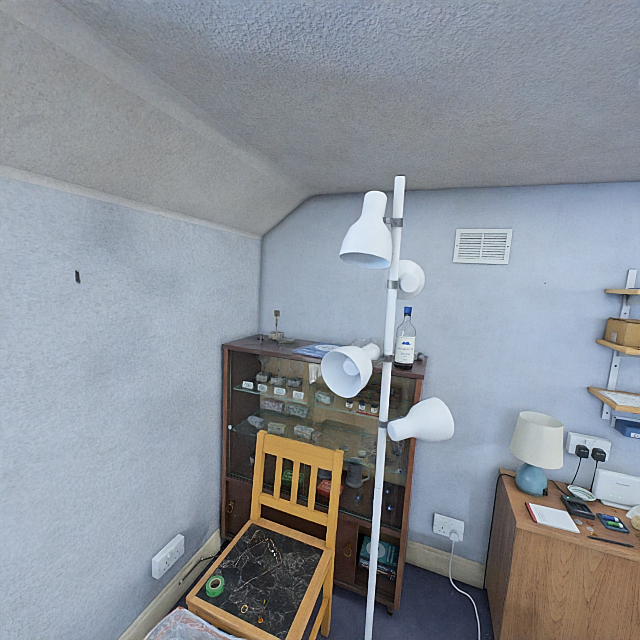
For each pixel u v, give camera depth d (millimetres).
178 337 1351
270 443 1414
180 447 1427
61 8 565
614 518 1210
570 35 561
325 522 1322
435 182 1415
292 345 1672
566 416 1432
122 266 1083
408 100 790
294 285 1845
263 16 558
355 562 1501
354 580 1540
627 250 1295
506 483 1416
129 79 744
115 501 1146
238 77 736
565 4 501
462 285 1527
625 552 1074
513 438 1387
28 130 726
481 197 1460
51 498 945
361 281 1702
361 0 515
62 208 897
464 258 1511
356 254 817
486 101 775
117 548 1173
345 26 570
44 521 933
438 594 1595
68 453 978
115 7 557
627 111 784
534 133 921
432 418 886
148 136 903
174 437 1386
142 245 1147
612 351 1348
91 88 721
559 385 1429
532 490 1333
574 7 506
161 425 1312
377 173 1340
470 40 586
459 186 1453
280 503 1395
